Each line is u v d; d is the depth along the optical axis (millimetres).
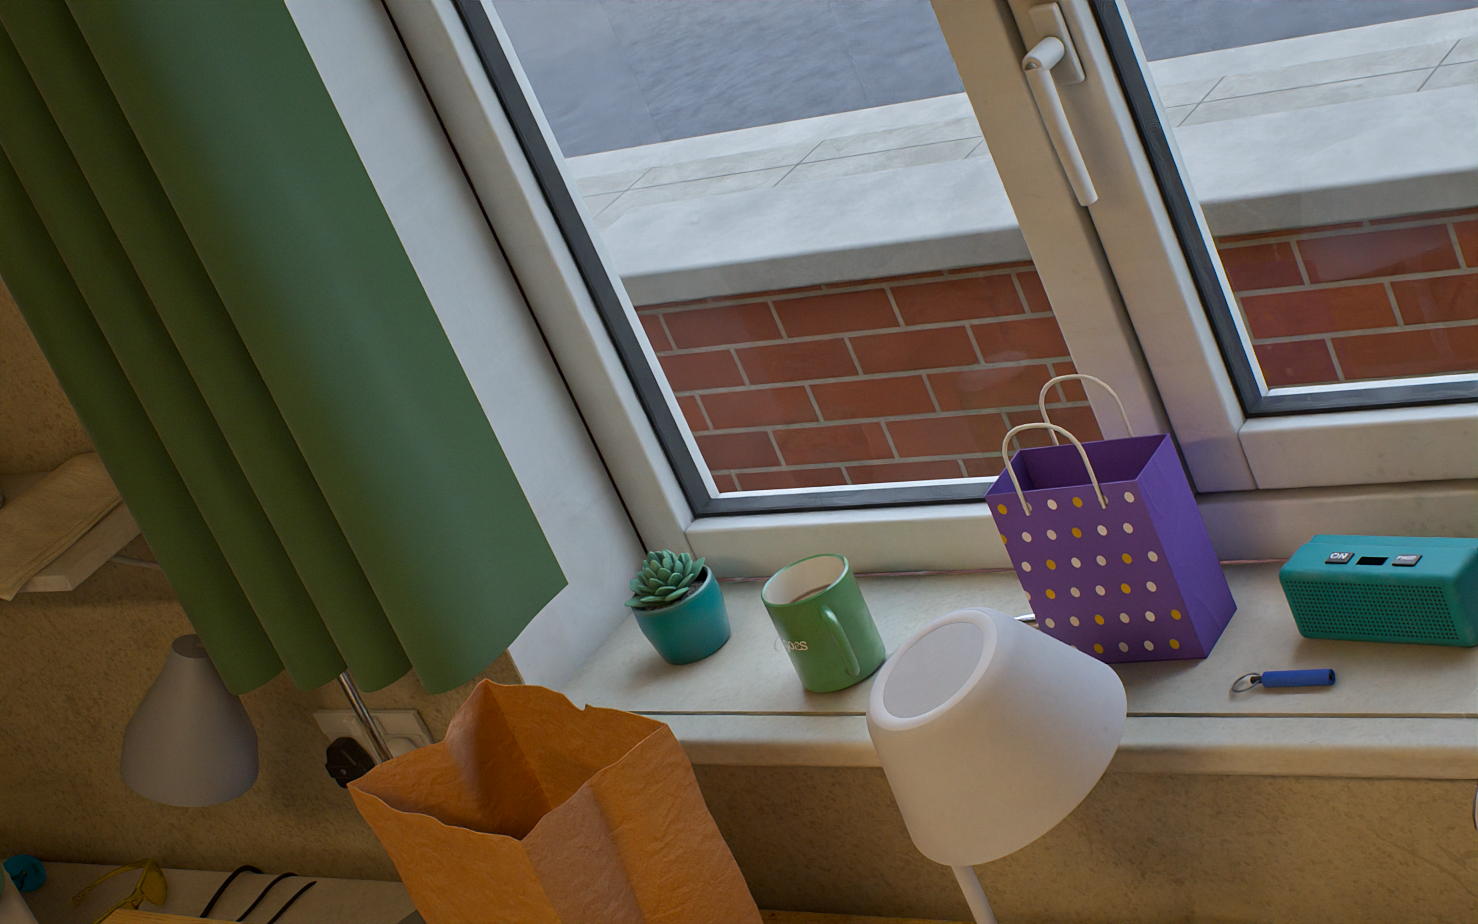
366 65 2618
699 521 2826
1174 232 2346
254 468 2465
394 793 2400
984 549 2615
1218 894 2383
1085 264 2371
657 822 2265
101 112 2340
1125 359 2404
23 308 2512
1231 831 2334
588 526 2808
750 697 2598
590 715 2341
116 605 3035
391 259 2452
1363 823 2252
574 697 2737
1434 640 2216
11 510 2815
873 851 2592
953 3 2296
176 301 2402
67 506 2814
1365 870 2279
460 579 2484
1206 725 2260
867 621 2537
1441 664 2203
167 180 2309
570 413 2797
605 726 2333
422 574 2456
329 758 2920
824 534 2717
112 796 3260
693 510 2833
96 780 3260
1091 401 2450
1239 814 2319
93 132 2342
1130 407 2430
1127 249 2355
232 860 3198
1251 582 2423
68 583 2677
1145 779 2354
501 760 2465
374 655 2541
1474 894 2231
